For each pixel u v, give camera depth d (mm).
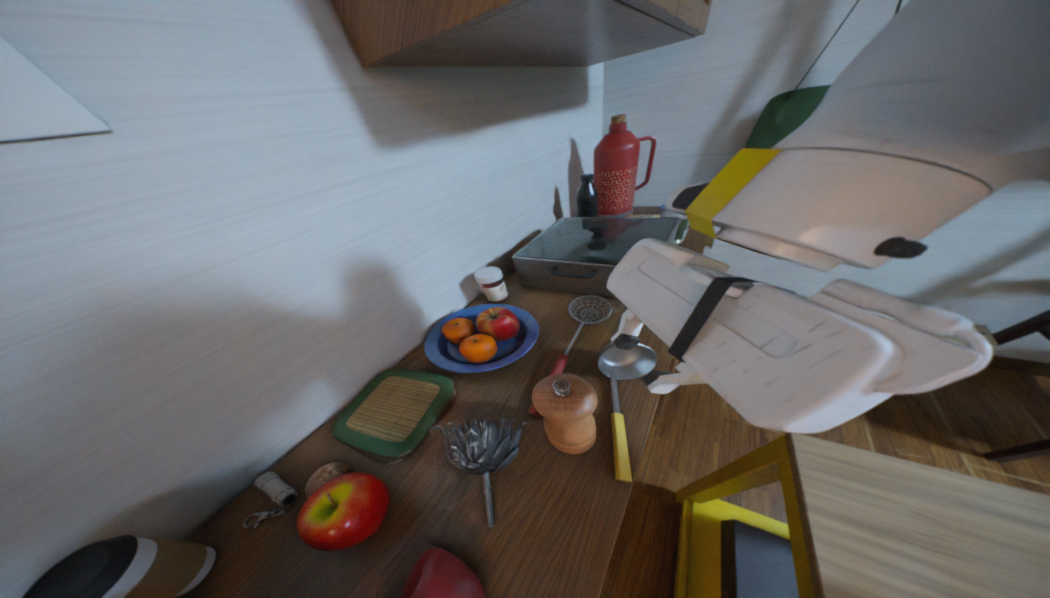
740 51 722
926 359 103
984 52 92
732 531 634
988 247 798
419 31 272
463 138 497
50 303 215
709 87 797
